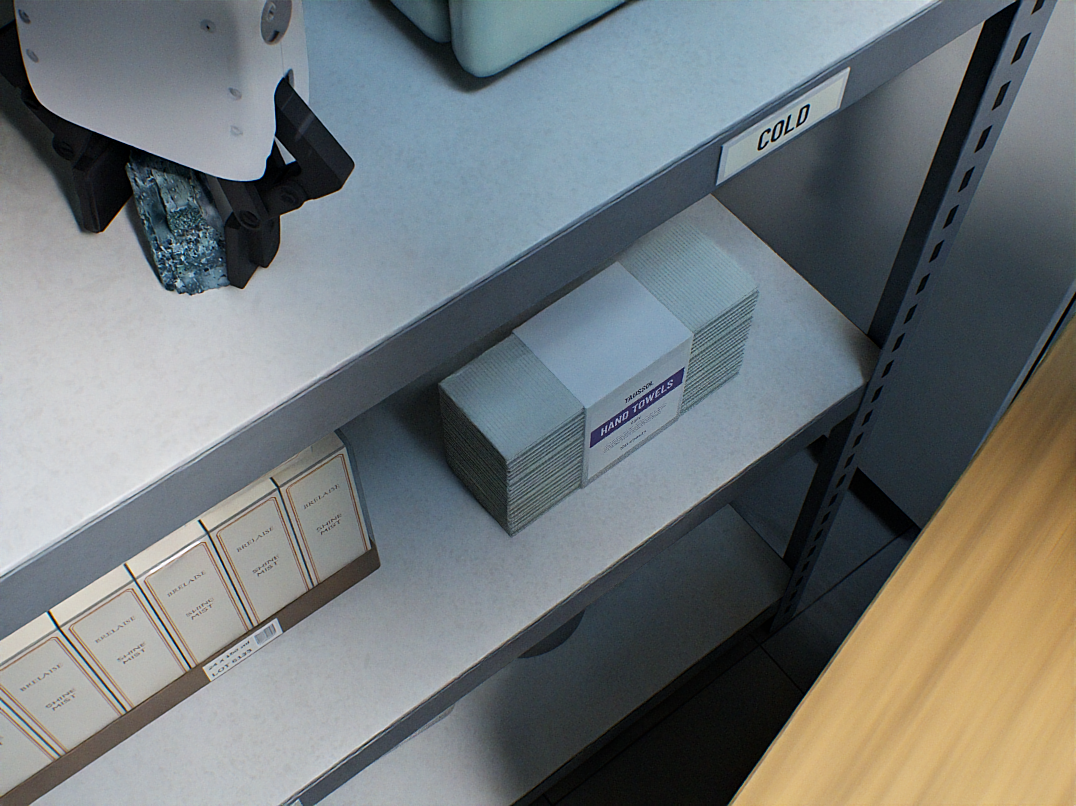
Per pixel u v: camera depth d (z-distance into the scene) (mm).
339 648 953
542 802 1425
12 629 540
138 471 533
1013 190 1086
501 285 592
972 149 835
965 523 618
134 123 497
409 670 944
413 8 627
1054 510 621
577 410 914
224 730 923
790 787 556
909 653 586
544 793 1430
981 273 1174
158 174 564
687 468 1025
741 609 1430
